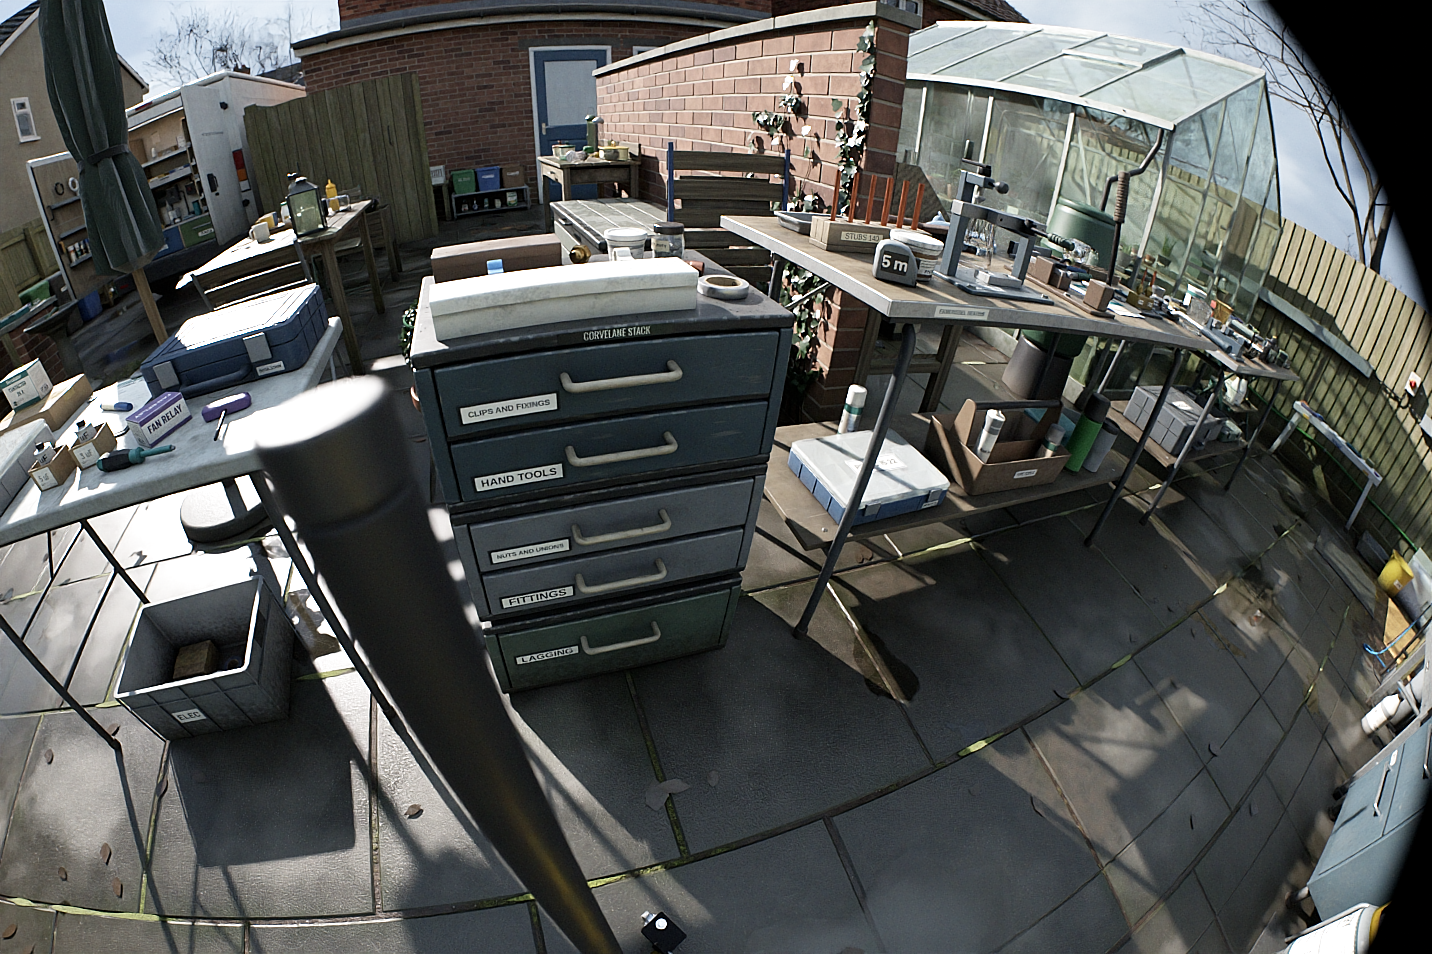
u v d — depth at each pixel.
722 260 1.563
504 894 0.888
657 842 0.955
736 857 0.920
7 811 0.859
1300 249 1.373
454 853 0.945
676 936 0.759
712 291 0.739
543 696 1.204
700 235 1.509
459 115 5.152
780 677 1.210
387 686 0.157
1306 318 1.517
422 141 3.965
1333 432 1.457
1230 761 0.808
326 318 0.944
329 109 3.569
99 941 0.697
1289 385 1.867
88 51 0.636
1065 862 0.784
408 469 0.128
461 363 0.659
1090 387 2.113
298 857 0.916
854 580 1.413
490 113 5.218
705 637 1.205
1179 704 0.980
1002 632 1.245
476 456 0.751
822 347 1.694
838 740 1.082
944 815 0.923
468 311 0.641
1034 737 1.013
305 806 0.999
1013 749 1.001
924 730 1.072
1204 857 0.665
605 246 1.909
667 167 1.354
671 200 1.410
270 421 0.118
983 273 0.760
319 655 1.292
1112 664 1.118
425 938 0.819
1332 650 0.912
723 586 1.095
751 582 1.425
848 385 1.752
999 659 1.184
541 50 4.758
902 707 1.126
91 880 0.795
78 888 0.772
